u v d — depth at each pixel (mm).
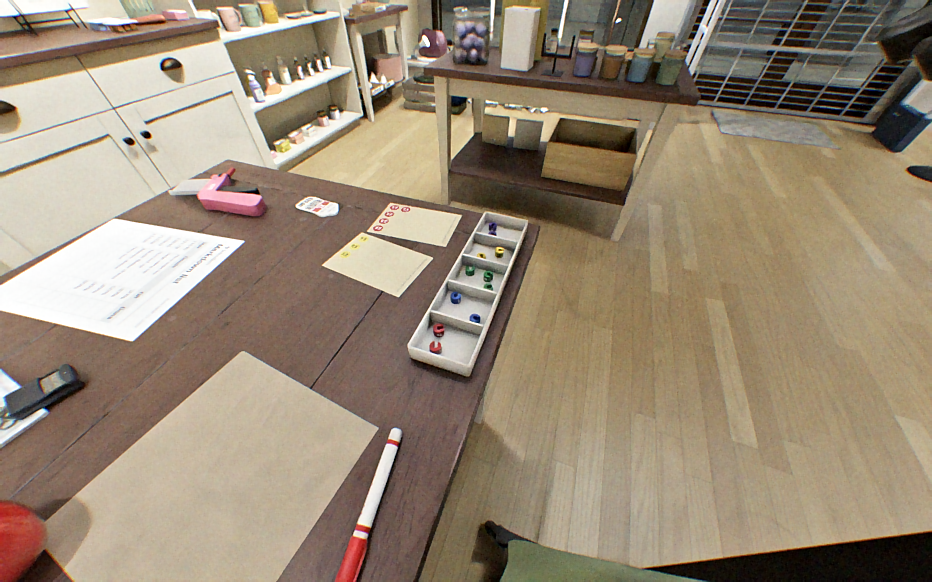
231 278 500
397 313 456
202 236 569
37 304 459
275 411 358
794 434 1137
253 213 606
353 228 591
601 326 1451
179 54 1455
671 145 2789
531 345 1378
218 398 368
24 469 317
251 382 381
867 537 940
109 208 1375
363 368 397
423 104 3227
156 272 506
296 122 2646
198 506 297
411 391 377
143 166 1439
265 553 275
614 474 1045
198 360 402
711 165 2540
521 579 126
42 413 351
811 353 1366
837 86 3176
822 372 1305
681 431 1140
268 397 369
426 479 315
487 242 552
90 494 303
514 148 2149
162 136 1482
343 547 279
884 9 2662
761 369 1312
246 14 1910
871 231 1965
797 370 1310
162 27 1381
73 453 328
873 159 2644
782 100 3377
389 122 3079
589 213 2065
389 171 2417
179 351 411
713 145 2798
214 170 734
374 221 606
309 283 494
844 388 1258
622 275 1678
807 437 1130
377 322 445
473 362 387
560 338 1405
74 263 518
